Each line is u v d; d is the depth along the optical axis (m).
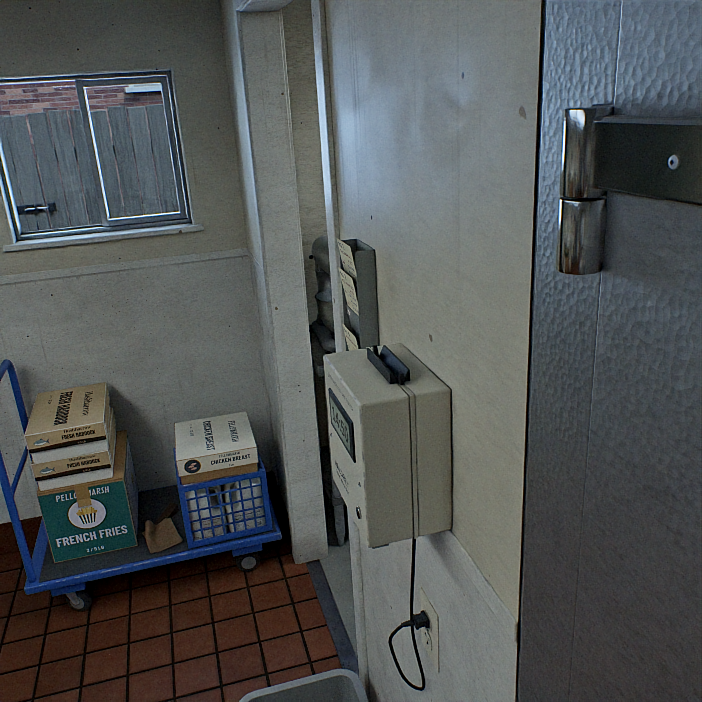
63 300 2.724
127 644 2.454
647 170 0.394
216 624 2.519
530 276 0.632
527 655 0.766
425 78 0.796
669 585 0.457
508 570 0.781
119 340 2.838
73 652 2.432
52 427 2.450
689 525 0.429
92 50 2.464
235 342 2.978
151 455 3.047
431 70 0.776
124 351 2.859
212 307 2.899
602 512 0.522
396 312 1.036
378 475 0.874
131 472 2.858
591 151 0.442
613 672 0.542
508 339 0.694
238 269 2.875
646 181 0.396
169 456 3.072
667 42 0.386
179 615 2.575
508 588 0.789
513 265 0.660
